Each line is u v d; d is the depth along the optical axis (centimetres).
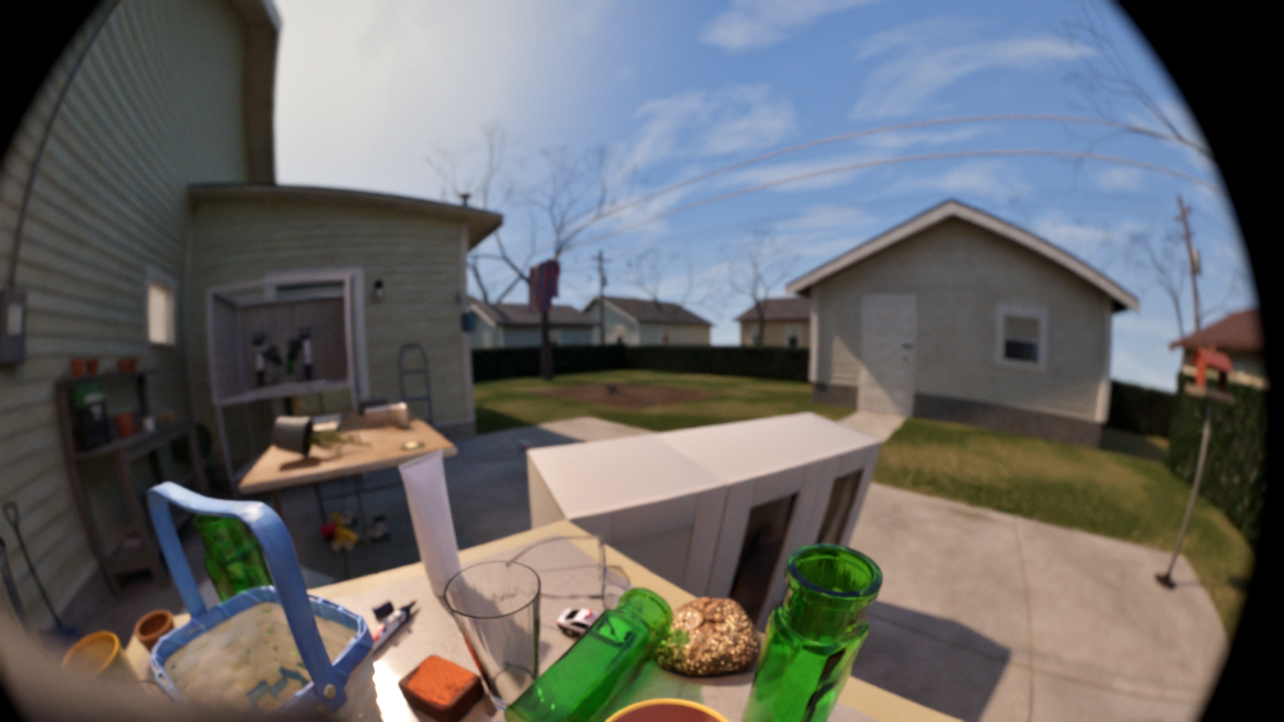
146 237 125.8
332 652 23.0
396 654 31.6
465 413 451.0
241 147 283.6
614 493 76.2
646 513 73.3
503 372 1345.8
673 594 44.0
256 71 211.9
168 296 184.2
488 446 411.1
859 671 94.3
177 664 13.1
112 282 93.8
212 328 191.3
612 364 1657.3
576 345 1522.9
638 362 1607.4
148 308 146.5
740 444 104.8
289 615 13.9
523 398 806.9
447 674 27.6
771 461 93.3
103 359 94.3
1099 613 59.5
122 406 118.1
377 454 114.4
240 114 239.9
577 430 483.0
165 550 15.8
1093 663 42.7
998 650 77.5
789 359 1058.9
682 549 82.3
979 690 66.3
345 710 16.7
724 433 113.7
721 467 89.5
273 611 24.0
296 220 282.0
